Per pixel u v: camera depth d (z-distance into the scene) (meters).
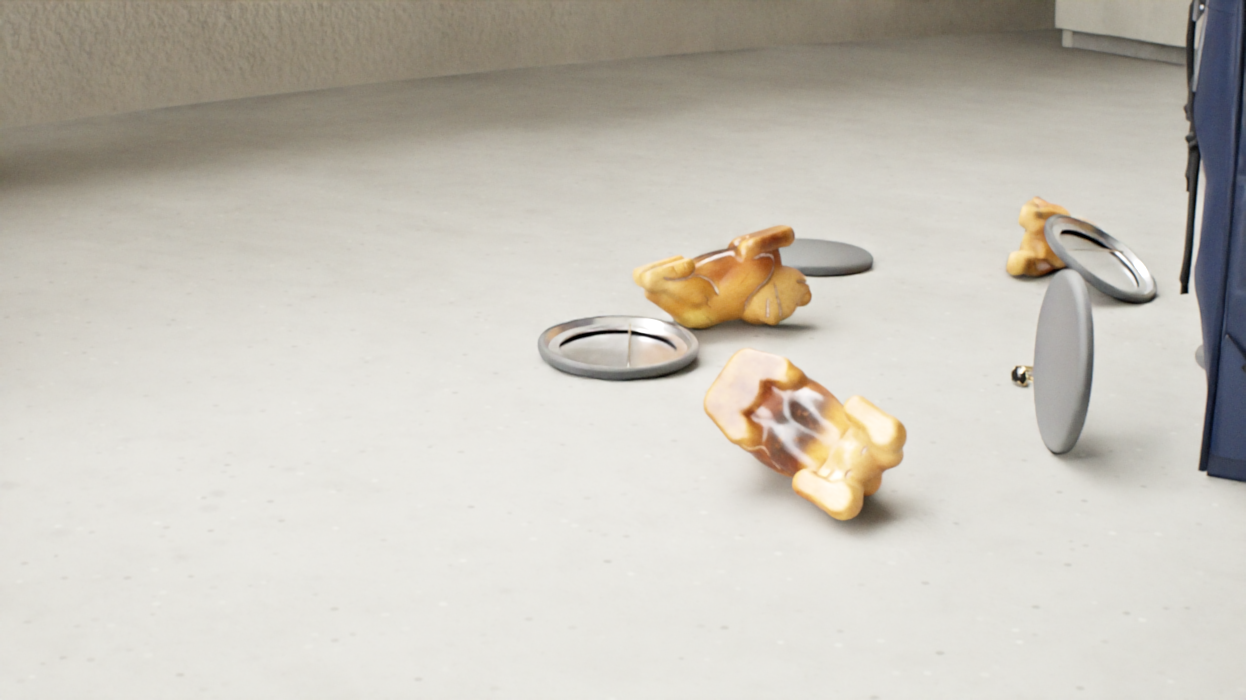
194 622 0.400
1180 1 1.557
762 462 0.488
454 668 0.381
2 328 0.643
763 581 0.429
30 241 0.788
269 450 0.516
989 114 1.209
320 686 0.371
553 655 0.389
